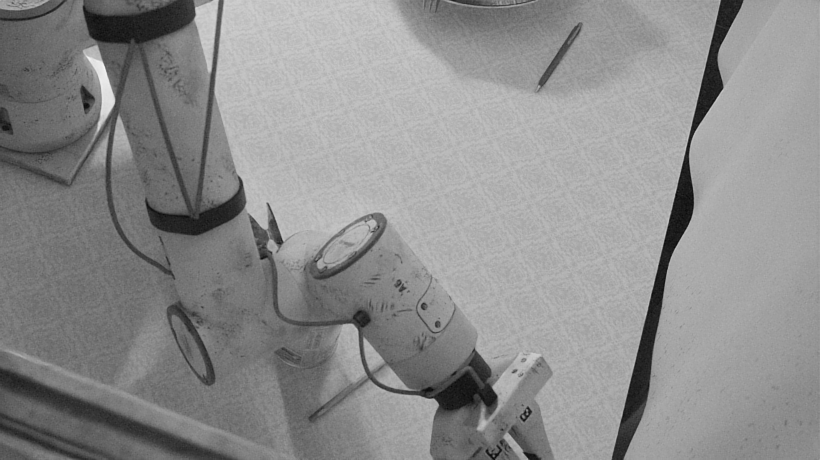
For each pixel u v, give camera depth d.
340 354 1.236
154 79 0.846
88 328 1.201
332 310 0.980
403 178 1.366
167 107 0.859
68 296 1.215
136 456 0.485
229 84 1.392
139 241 1.263
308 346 1.171
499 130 1.427
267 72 1.411
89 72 1.287
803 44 1.169
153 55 0.836
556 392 1.257
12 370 0.495
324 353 1.201
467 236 1.340
